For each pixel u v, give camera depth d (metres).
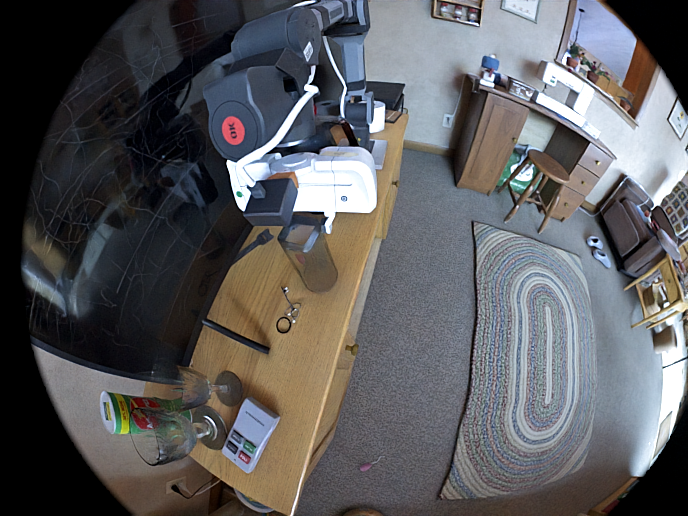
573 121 0.648
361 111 0.439
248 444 0.195
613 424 0.361
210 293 0.268
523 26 0.454
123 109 0.061
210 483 0.345
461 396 0.691
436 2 0.509
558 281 0.932
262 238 0.419
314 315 0.335
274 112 0.116
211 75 0.146
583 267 0.986
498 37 0.608
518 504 0.312
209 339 0.302
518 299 0.894
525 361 0.726
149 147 0.115
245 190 0.229
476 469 0.488
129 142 0.087
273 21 0.078
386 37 0.838
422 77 1.052
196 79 0.129
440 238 1.106
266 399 0.257
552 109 0.673
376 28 0.787
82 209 0.053
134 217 0.122
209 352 0.288
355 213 0.452
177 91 0.114
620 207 0.867
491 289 0.929
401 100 1.012
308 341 0.312
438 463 0.537
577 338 0.737
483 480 0.448
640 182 0.708
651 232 0.587
